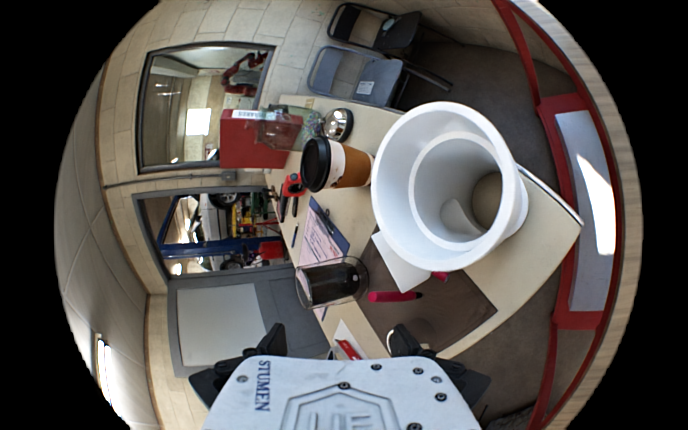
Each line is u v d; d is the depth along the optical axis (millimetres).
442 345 208
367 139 322
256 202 3046
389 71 792
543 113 386
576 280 294
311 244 551
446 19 490
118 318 505
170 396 566
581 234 288
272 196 905
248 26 521
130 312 728
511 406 471
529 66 224
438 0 336
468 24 430
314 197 526
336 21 714
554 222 98
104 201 503
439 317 217
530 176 118
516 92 540
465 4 265
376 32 858
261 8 450
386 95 845
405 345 107
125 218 729
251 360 67
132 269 943
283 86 943
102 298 364
